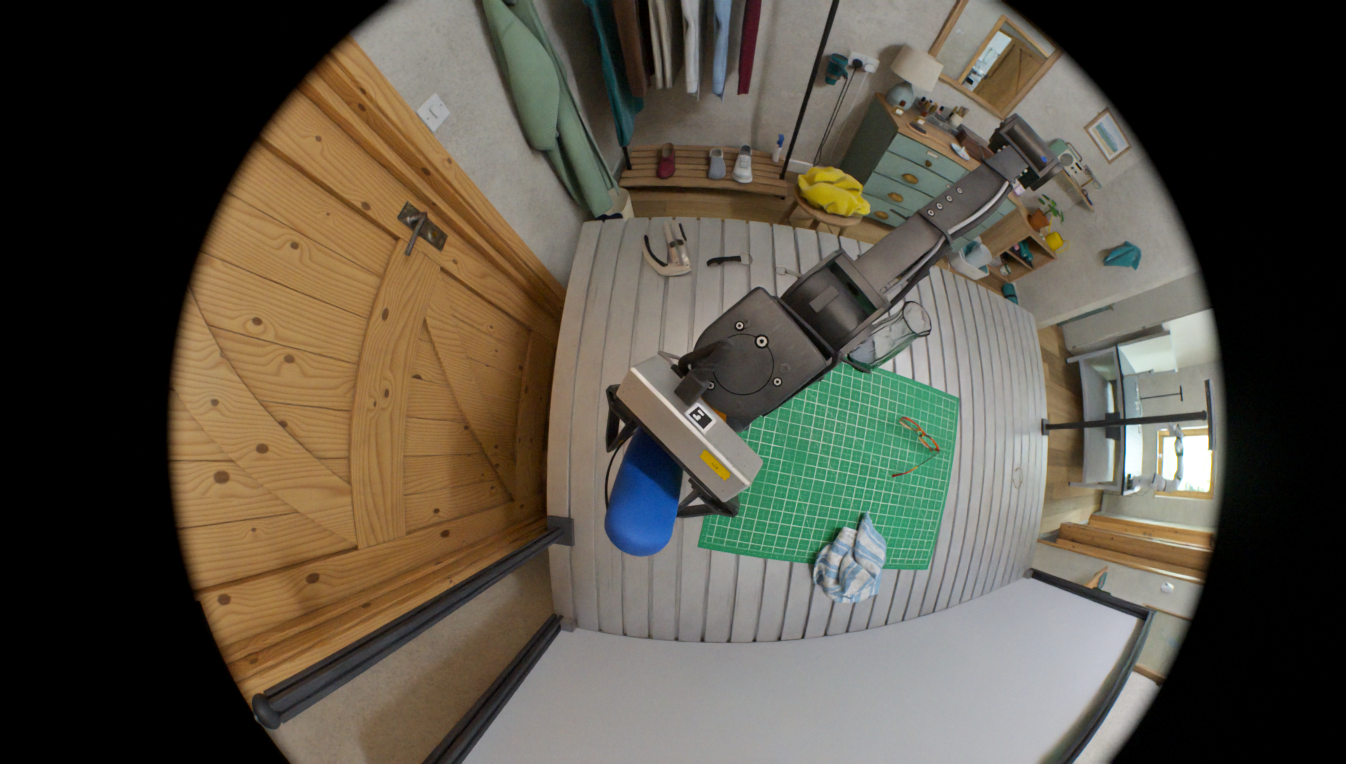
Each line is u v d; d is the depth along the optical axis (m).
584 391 0.593
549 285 1.028
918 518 0.578
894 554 0.575
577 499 0.585
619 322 0.598
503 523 1.014
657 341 0.596
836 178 0.854
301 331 0.195
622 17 0.279
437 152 0.300
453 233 0.545
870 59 0.461
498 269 0.804
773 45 0.551
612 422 0.277
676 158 1.285
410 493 0.564
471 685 0.345
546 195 0.831
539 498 1.326
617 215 1.149
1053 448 1.375
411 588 0.457
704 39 0.506
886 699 0.325
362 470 0.391
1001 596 0.522
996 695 0.209
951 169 0.717
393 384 0.477
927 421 0.586
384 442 0.461
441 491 0.695
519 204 0.703
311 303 0.203
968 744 0.146
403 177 0.283
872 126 0.821
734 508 0.260
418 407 0.590
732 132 1.203
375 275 0.354
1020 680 0.203
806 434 0.586
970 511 0.579
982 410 0.589
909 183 0.936
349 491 0.349
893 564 0.574
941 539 0.578
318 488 0.262
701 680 0.443
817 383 0.589
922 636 0.483
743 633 0.573
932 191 0.916
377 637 0.122
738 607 0.576
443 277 0.585
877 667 0.422
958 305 0.600
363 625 0.262
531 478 1.246
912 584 0.579
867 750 0.224
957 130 0.595
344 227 0.214
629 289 0.601
